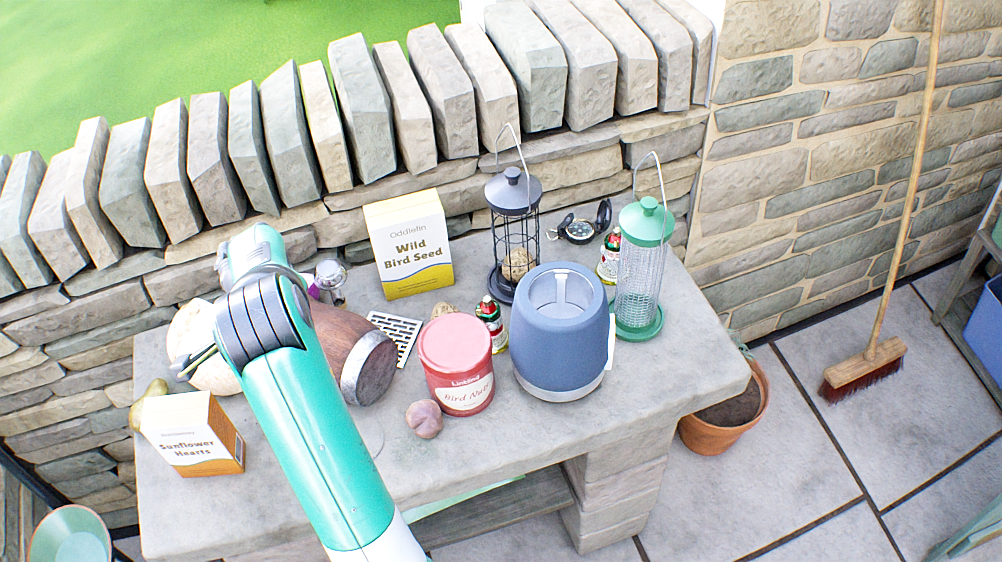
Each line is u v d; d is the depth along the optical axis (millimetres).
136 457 1007
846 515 1645
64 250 1039
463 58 1199
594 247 1258
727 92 1289
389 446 1016
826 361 1977
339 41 1208
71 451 1399
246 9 3658
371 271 1247
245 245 699
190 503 953
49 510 1437
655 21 1211
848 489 1694
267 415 533
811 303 2024
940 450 1731
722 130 1360
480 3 2748
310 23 3437
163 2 3930
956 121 1617
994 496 1601
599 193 1388
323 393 545
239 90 1176
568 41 1176
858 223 1789
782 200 1592
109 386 1300
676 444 1841
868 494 1682
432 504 1384
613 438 1052
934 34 1240
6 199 1012
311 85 1166
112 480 1523
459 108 1135
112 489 1558
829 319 2082
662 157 1362
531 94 1165
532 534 1697
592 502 1395
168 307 1212
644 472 1372
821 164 1546
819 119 1433
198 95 1176
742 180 1490
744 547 1624
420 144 1153
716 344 1105
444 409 1037
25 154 1086
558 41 1192
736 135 1387
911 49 1353
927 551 1534
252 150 1064
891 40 1325
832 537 1609
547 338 918
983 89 1557
